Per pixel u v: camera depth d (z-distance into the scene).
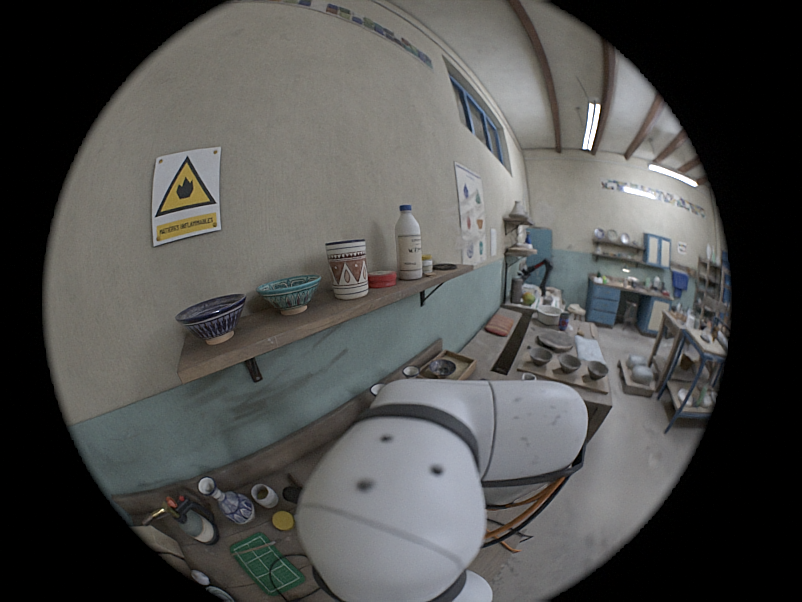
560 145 2.060
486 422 0.099
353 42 0.340
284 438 0.462
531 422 0.090
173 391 0.256
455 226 0.959
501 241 1.628
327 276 0.520
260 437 0.413
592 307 2.408
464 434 0.079
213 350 0.231
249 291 0.383
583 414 0.083
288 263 0.439
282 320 0.335
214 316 0.219
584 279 2.805
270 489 0.334
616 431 0.745
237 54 0.145
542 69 0.638
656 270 1.501
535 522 0.478
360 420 0.095
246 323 0.331
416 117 0.652
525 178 2.916
